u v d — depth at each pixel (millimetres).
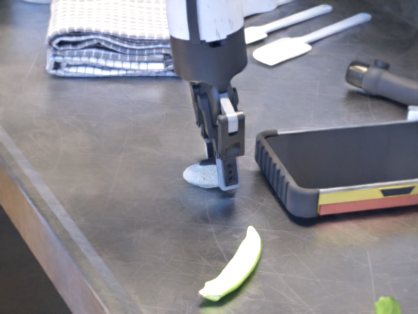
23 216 1189
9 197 1228
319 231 1141
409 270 1083
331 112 1396
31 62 1497
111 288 1025
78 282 1054
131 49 1442
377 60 1433
